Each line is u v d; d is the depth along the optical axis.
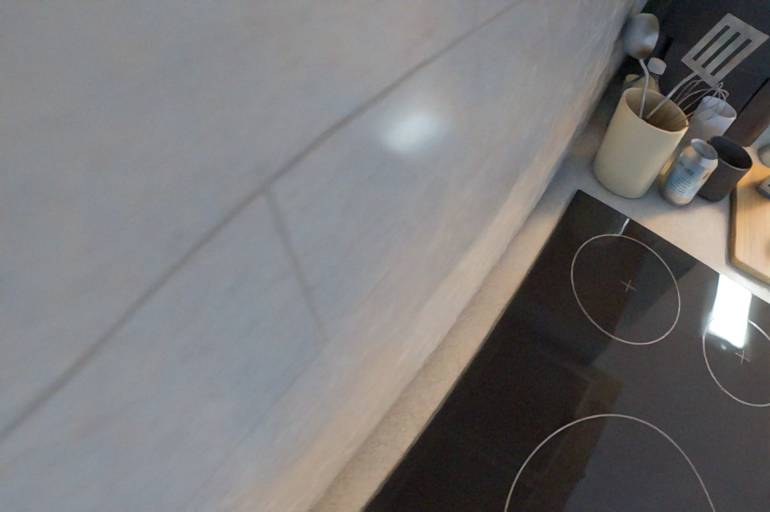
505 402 0.446
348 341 0.200
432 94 0.139
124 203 0.062
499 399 0.448
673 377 0.456
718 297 0.521
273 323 0.128
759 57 0.581
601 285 0.532
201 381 0.108
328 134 0.103
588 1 0.262
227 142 0.076
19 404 0.059
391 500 0.386
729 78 0.631
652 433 0.417
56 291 0.057
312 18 0.075
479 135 0.206
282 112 0.084
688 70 0.671
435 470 0.404
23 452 0.064
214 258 0.090
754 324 0.494
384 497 0.387
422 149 0.157
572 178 0.652
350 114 0.106
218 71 0.065
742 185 0.645
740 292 0.525
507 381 0.460
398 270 0.209
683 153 0.560
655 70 0.587
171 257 0.078
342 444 0.323
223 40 0.062
